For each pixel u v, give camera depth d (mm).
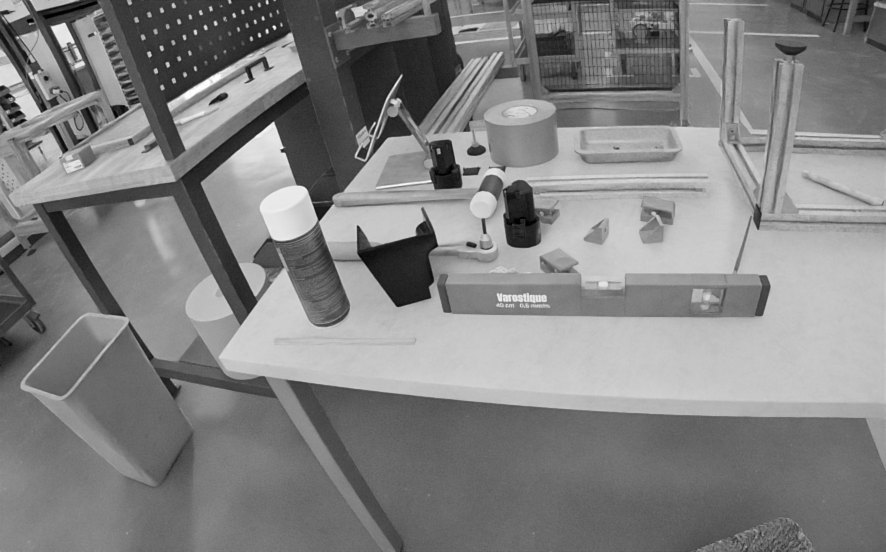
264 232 2512
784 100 541
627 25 4792
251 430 1507
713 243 665
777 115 556
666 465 1172
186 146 963
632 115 2855
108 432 1188
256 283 1384
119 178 958
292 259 601
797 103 538
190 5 937
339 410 1519
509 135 899
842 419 1123
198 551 1184
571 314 607
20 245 3349
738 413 476
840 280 556
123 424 1242
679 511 1067
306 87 1379
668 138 910
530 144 903
